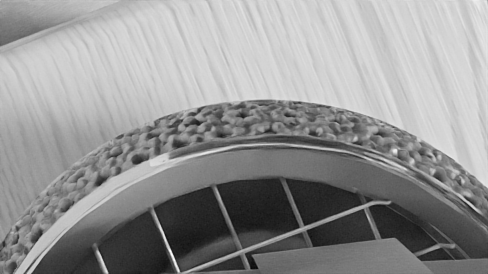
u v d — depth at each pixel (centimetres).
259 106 13.5
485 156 18.3
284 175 12.6
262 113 13.2
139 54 18.0
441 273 9.6
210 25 18.0
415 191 12.7
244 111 13.4
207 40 18.0
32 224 13.2
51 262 12.6
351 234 16.3
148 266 16.3
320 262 9.7
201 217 16.2
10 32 52.5
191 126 13.1
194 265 16.6
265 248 16.6
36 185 18.1
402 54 18.1
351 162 12.6
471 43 18.1
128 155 13.0
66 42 18.0
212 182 12.6
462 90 18.2
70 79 17.9
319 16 18.0
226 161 12.6
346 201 16.0
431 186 12.8
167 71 18.0
